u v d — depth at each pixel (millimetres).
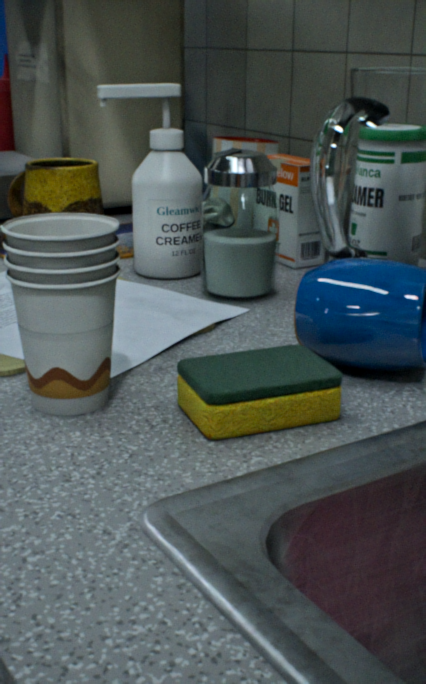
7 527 432
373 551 496
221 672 335
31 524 435
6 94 1267
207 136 1305
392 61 945
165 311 754
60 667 337
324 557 476
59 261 514
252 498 456
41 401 559
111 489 469
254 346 687
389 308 588
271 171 769
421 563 522
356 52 991
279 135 1147
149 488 470
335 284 607
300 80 1089
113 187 1154
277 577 390
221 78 1244
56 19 1051
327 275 615
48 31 1080
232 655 344
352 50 997
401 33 926
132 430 539
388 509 495
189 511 443
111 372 628
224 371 548
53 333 532
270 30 1124
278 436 533
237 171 758
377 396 593
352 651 344
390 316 588
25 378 619
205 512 443
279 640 347
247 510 445
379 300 591
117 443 522
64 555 409
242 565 399
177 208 844
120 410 568
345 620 497
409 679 542
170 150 846
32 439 526
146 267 870
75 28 1064
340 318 601
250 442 525
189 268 873
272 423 536
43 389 553
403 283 593
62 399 553
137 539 423
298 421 542
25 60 1170
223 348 682
